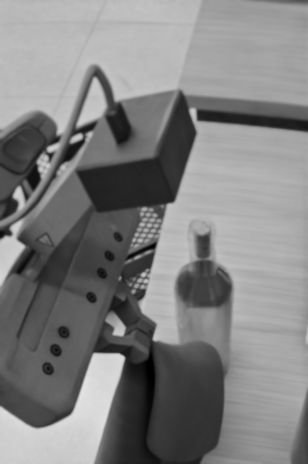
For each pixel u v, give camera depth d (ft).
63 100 8.215
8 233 1.257
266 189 3.489
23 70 8.599
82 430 6.236
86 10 9.159
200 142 3.676
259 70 3.932
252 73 3.922
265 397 2.985
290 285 3.219
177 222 3.434
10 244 7.231
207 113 3.991
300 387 2.992
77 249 1.448
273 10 4.235
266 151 3.611
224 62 3.989
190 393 1.708
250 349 3.090
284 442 2.892
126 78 8.309
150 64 8.407
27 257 1.368
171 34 8.692
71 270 1.418
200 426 1.819
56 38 8.880
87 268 1.450
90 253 1.468
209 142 3.671
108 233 1.521
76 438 6.208
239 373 3.044
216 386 1.842
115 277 1.499
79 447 6.169
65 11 9.200
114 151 1.012
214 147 3.651
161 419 1.744
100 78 0.933
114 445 1.867
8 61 8.736
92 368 6.495
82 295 1.419
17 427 6.302
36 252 1.358
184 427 1.767
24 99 8.303
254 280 3.246
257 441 2.903
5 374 1.248
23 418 1.350
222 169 3.572
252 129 3.696
